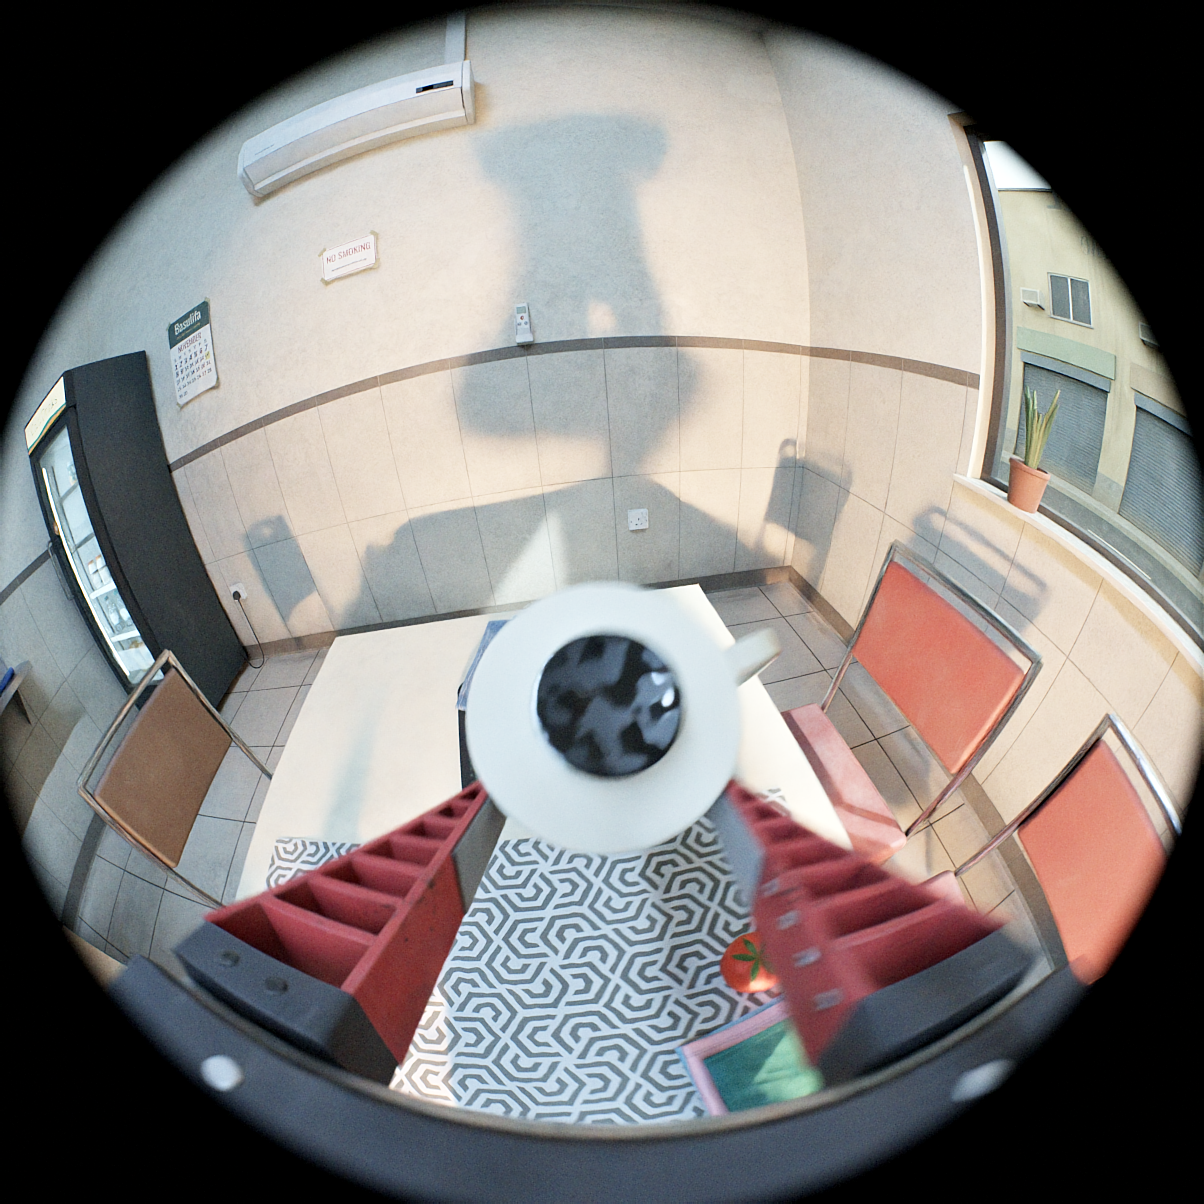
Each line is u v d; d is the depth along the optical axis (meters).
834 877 0.075
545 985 0.269
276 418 1.320
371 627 1.970
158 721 0.464
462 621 0.751
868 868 0.073
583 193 1.043
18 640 0.463
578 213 1.096
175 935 0.592
